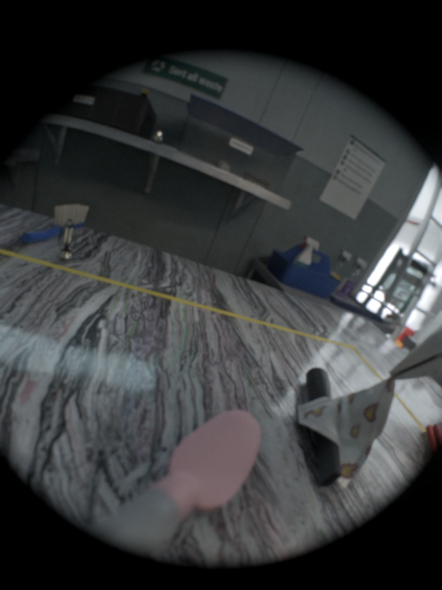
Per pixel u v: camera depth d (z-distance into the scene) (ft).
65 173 3.389
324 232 4.550
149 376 0.965
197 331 1.396
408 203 4.419
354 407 0.971
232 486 0.569
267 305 2.257
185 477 0.402
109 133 2.337
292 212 4.262
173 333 1.288
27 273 1.224
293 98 3.257
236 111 3.294
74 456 0.592
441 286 7.225
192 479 0.415
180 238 4.236
